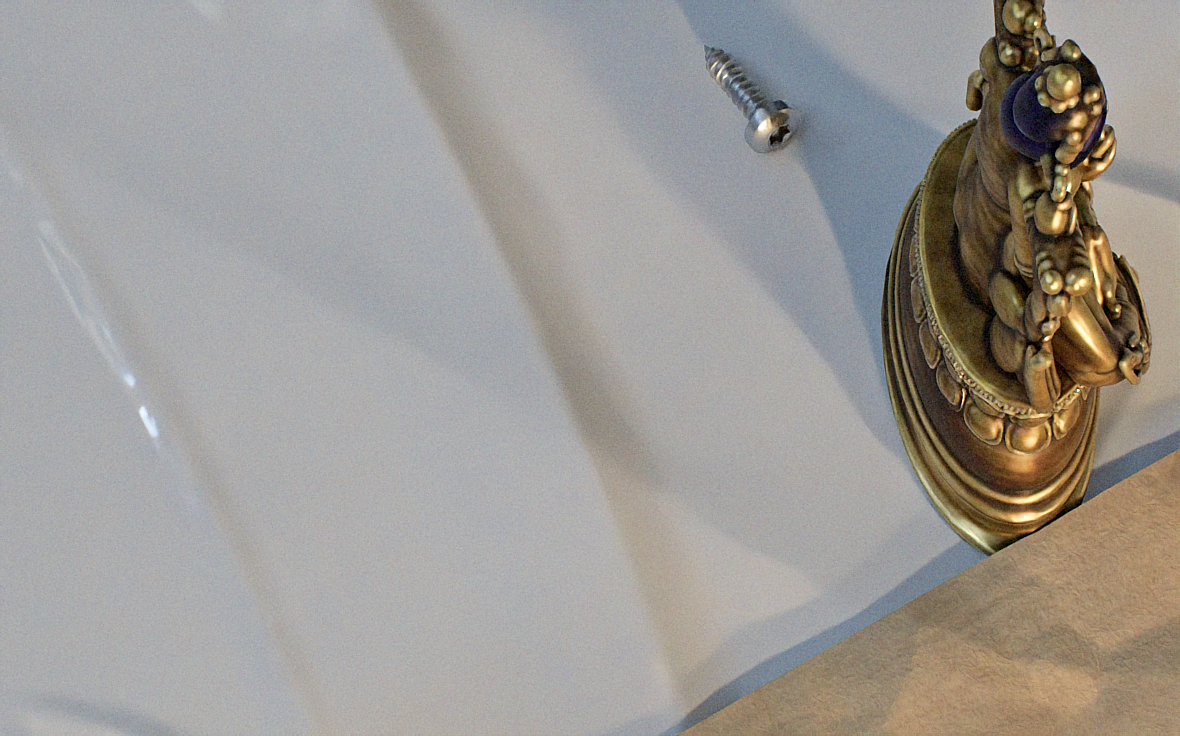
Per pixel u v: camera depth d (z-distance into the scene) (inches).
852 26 19.53
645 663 17.72
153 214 19.03
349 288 18.78
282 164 19.16
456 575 18.02
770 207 19.01
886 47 19.46
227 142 19.23
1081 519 17.98
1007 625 17.75
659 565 17.99
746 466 18.29
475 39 19.53
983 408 17.12
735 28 19.54
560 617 17.86
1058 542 17.93
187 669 17.83
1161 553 17.94
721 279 18.81
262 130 19.26
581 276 18.82
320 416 18.45
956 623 17.76
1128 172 19.05
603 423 18.37
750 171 19.11
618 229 18.96
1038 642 17.71
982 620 17.76
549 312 18.68
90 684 17.80
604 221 18.98
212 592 18.02
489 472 18.24
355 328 18.66
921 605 17.80
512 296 18.71
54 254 18.94
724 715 17.54
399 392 18.48
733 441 18.36
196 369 18.60
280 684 17.76
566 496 18.15
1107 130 16.24
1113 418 18.39
